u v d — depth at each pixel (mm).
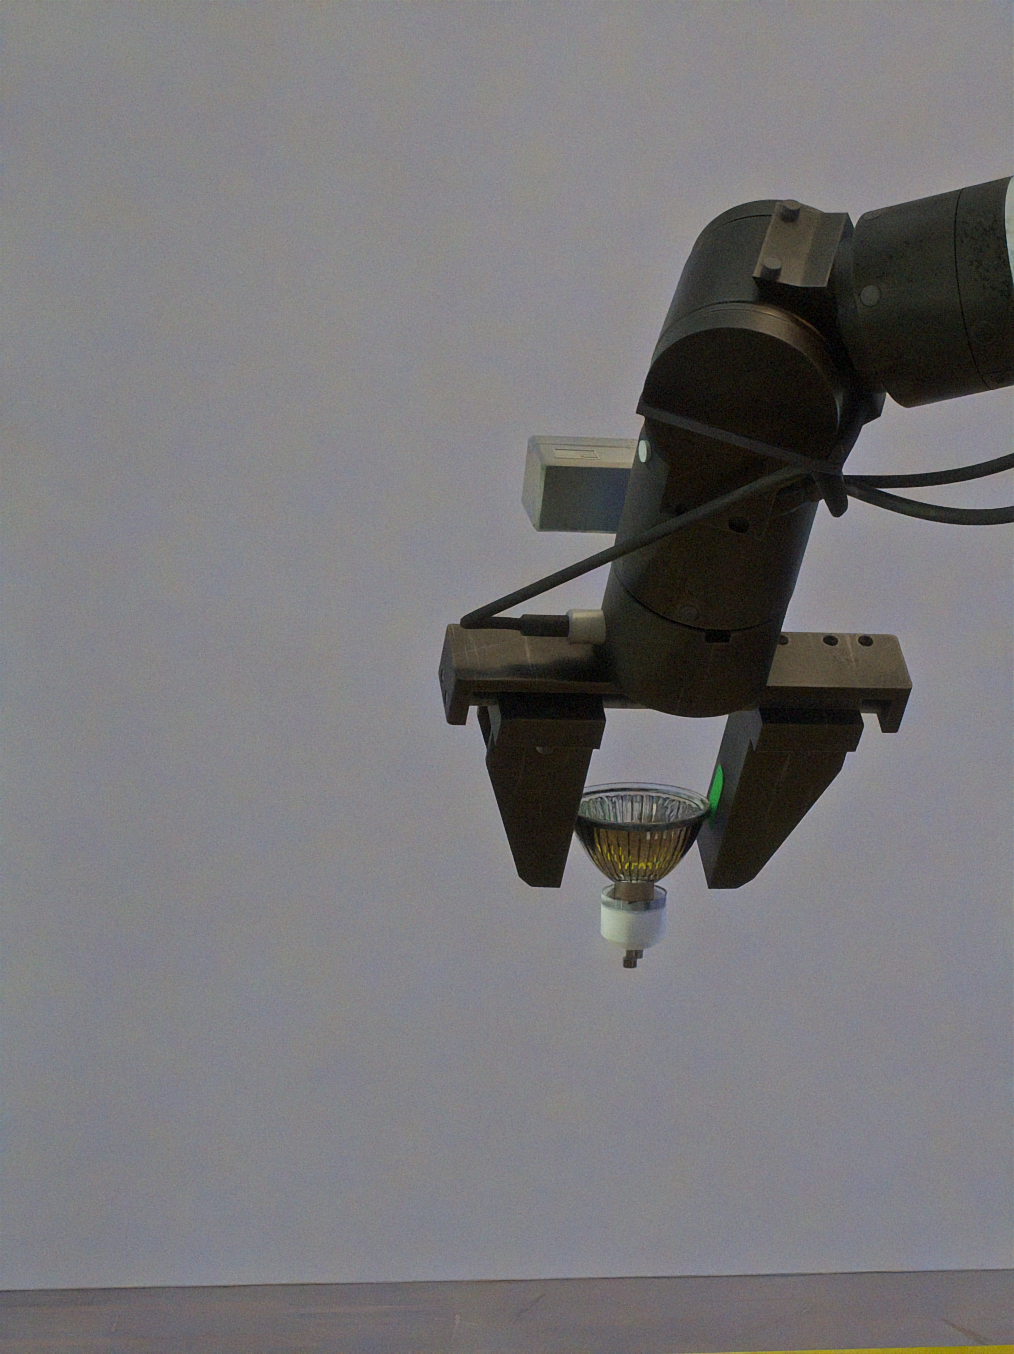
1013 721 1710
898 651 1084
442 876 1653
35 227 1614
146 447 1625
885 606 1697
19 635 1613
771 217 969
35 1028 1615
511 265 1659
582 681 1050
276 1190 1638
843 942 1693
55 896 1617
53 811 1617
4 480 1612
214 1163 1632
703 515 972
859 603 1694
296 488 1639
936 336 932
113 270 1621
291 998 1639
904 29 1698
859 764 1694
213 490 1631
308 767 1640
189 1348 1481
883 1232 1698
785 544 1005
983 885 1707
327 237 1641
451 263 1653
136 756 1624
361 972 1646
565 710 1055
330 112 1642
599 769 1668
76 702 1618
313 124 1640
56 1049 1617
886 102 1696
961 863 1705
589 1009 1668
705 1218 1680
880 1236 1697
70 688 1618
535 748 1069
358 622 1645
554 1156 1665
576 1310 1583
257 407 1635
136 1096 1625
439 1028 1653
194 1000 1630
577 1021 1667
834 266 951
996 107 1707
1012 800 1710
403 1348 1488
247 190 1634
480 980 1657
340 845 1643
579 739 1059
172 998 1628
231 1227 1634
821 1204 1691
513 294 1659
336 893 1643
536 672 1050
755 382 947
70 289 1617
